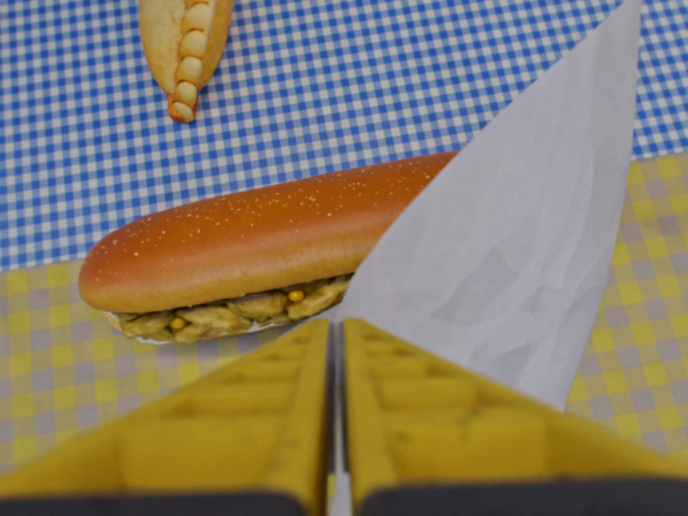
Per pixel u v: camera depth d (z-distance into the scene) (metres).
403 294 0.136
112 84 0.337
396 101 0.333
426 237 0.136
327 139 0.327
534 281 0.187
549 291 0.194
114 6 0.350
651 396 0.292
